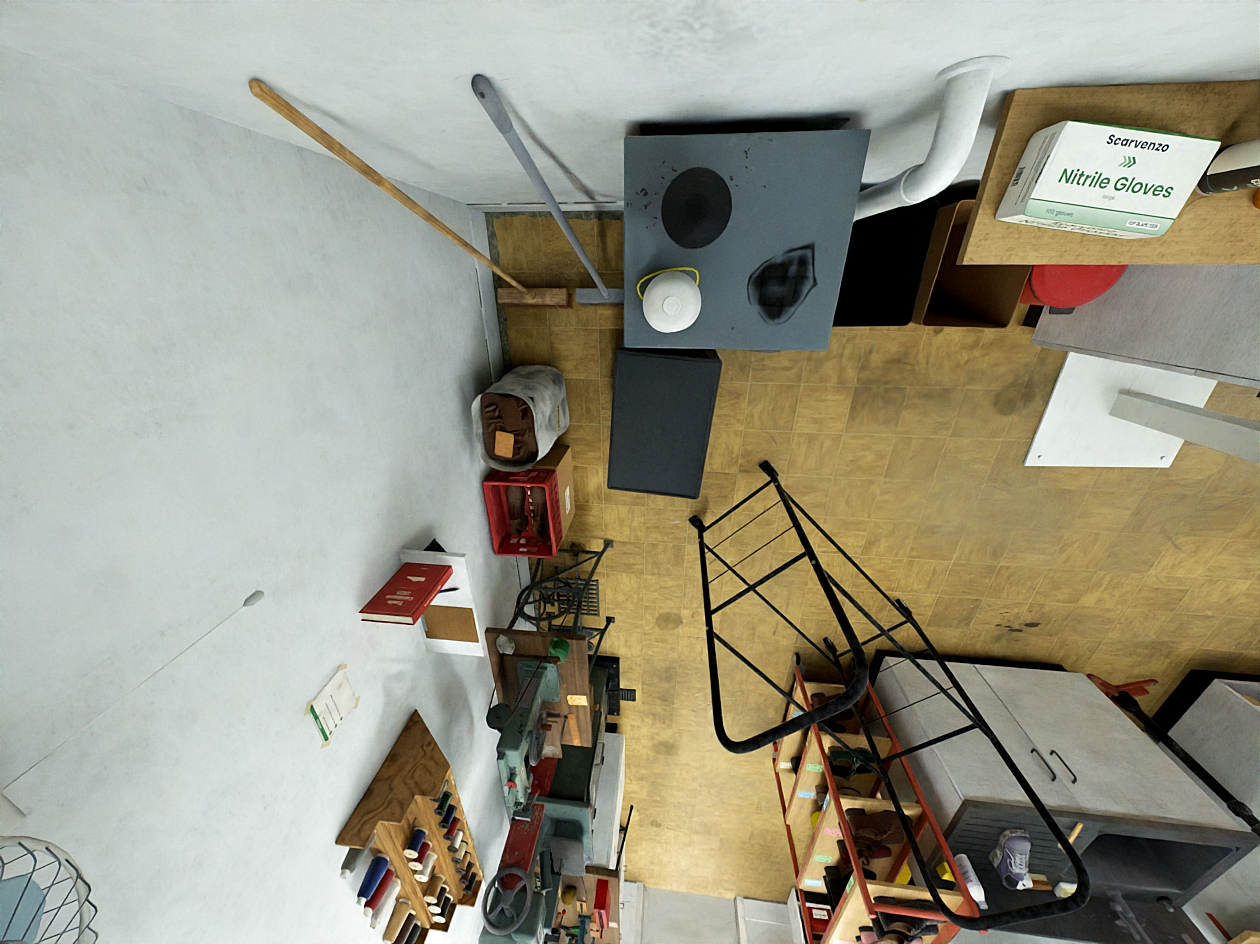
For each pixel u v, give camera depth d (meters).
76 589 0.595
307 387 0.957
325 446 1.015
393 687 1.319
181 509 0.720
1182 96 0.605
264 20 0.460
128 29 0.477
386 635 1.274
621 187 1.329
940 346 1.804
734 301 0.835
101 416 0.613
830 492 2.148
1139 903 1.878
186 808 0.749
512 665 1.821
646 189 0.771
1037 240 0.695
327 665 1.052
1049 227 0.675
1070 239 0.690
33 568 0.553
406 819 1.259
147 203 0.654
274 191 0.858
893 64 0.553
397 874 1.283
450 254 1.535
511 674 1.847
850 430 2.001
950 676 1.936
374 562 1.206
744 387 1.968
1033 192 0.619
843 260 0.785
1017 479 2.015
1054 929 1.803
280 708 0.926
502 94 0.647
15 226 0.525
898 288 1.421
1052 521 2.087
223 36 0.491
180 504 0.718
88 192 0.589
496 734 2.192
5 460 0.526
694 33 0.483
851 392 1.926
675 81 0.602
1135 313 1.307
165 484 0.695
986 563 2.226
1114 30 0.475
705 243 0.691
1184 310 1.182
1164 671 2.398
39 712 0.565
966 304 1.513
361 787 1.195
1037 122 0.634
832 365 1.884
